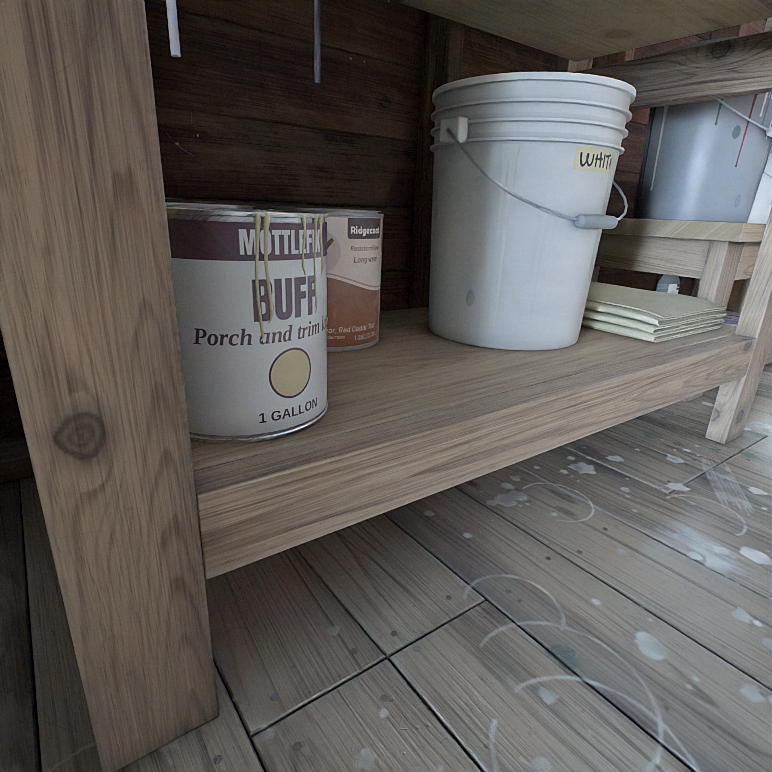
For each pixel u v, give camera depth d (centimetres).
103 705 36.2
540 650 51.1
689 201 118.1
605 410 66.9
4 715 42.5
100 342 28.9
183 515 35.3
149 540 34.4
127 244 28.2
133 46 25.7
